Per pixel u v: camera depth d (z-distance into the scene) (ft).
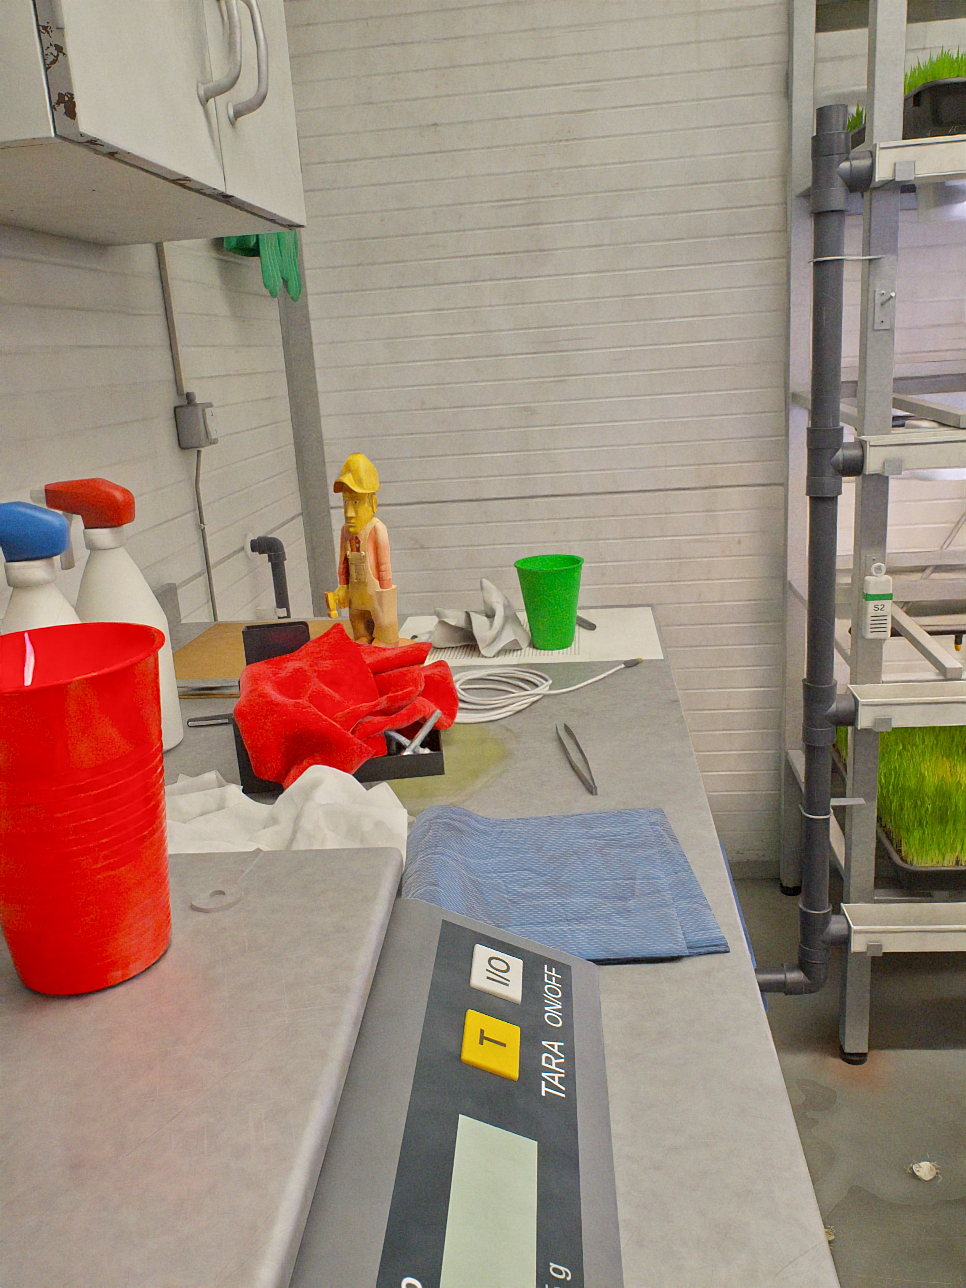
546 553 7.277
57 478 3.910
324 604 7.538
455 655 4.027
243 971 1.362
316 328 7.013
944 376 6.703
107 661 1.457
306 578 7.253
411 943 1.595
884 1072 5.677
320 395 7.133
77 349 4.109
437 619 4.593
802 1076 5.690
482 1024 1.459
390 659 3.025
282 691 2.889
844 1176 5.002
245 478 6.047
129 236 4.125
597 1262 1.155
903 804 5.905
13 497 3.603
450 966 1.572
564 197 6.637
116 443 4.407
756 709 7.439
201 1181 1.014
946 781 5.822
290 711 2.744
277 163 3.900
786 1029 6.082
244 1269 0.911
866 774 5.291
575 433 7.032
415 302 6.902
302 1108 1.103
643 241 6.660
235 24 3.049
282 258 5.944
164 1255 0.932
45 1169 1.043
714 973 1.908
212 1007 1.289
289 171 4.059
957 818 5.568
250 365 6.219
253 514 6.178
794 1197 1.404
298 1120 1.086
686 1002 1.831
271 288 5.643
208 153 3.171
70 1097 1.145
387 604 3.721
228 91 3.378
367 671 2.977
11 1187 1.023
